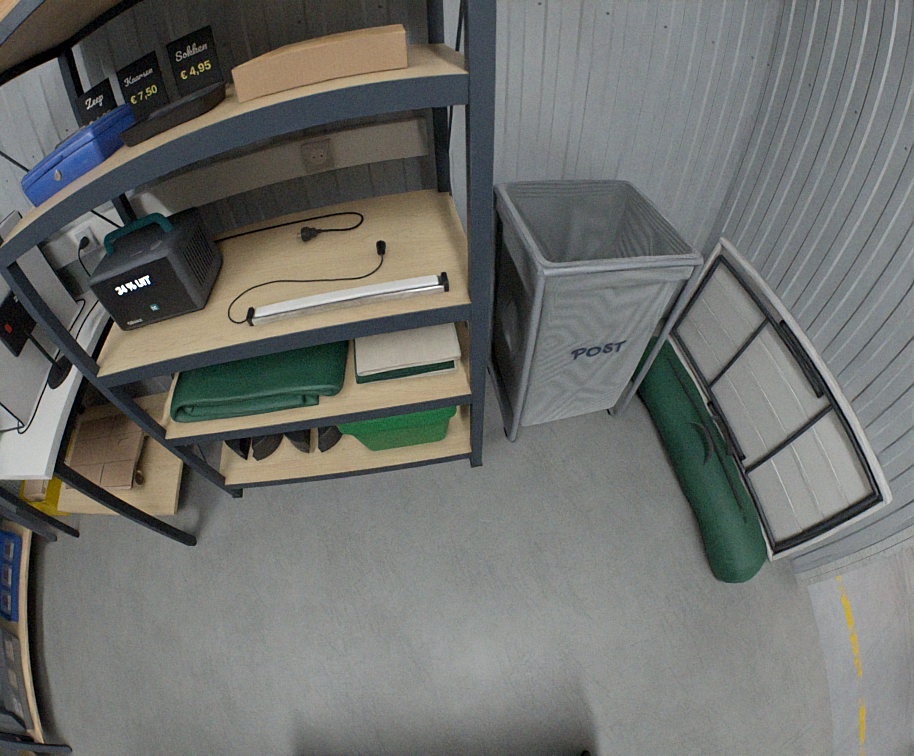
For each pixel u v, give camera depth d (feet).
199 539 3.835
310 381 3.048
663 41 2.435
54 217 1.098
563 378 3.811
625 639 3.210
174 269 2.062
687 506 4.085
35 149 1.596
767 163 3.129
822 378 2.943
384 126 2.834
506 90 2.830
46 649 2.087
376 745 2.539
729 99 2.901
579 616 3.425
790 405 3.462
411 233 2.875
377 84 1.248
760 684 2.508
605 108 3.039
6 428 1.848
